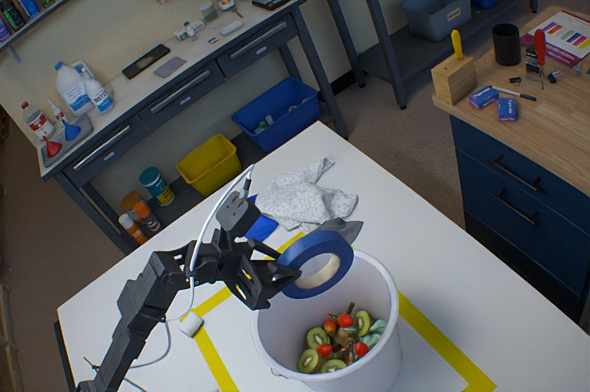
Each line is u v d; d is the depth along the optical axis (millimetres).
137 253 1541
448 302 1049
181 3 2198
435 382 935
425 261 1145
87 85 1865
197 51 2023
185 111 2526
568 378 814
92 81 1870
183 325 1219
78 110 2040
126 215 2280
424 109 2616
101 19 2031
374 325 1013
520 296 984
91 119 1986
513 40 1155
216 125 2671
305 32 2175
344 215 1318
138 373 1218
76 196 1994
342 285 1011
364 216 1308
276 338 946
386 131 2606
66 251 2954
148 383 1185
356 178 1412
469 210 1570
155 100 1985
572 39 1195
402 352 1012
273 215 1386
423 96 2692
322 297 1034
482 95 1151
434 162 2334
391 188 1338
